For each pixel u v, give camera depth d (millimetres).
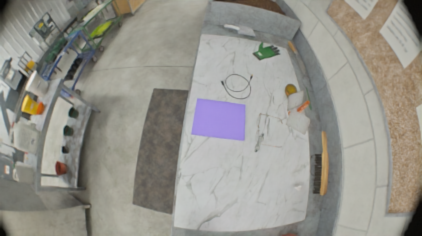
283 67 708
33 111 587
